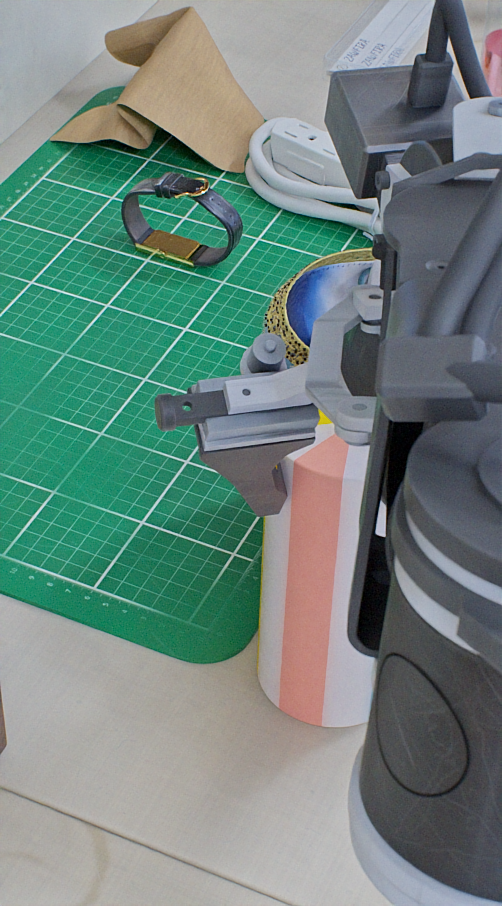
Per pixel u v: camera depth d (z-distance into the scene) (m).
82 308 0.951
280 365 0.586
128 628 0.771
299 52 1.187
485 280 0.293
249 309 0.955
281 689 0.731
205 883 0.673
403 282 0.372
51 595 0.785
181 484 0.844
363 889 0.673
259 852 0.685
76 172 1.057
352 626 0.360
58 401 0.890
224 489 0.842
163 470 0.851
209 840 0.688
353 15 1.230
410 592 0.284
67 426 0.875
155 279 0.974
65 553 0.806
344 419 0.431
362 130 0.538
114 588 0.789
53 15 1.097
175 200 1.036
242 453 0.587
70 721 0.733
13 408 0.885
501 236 0.294
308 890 0.672
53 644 0.766
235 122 1.063
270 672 0.732
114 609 0.779
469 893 0.297
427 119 0.545
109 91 1.133
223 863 0.680
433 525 0.272
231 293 0.966
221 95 1.055
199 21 1.045
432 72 0.537
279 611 0.701
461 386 0.282
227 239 1.006
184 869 0.678
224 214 0.954
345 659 0.703
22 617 0.778
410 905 0.305
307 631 0.696
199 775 0.713
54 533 0.815
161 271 0.980
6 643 0.766
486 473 0.282
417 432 0.352
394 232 0.397
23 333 0.933
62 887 0.670
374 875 0.312
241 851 0.685
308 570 0.672
